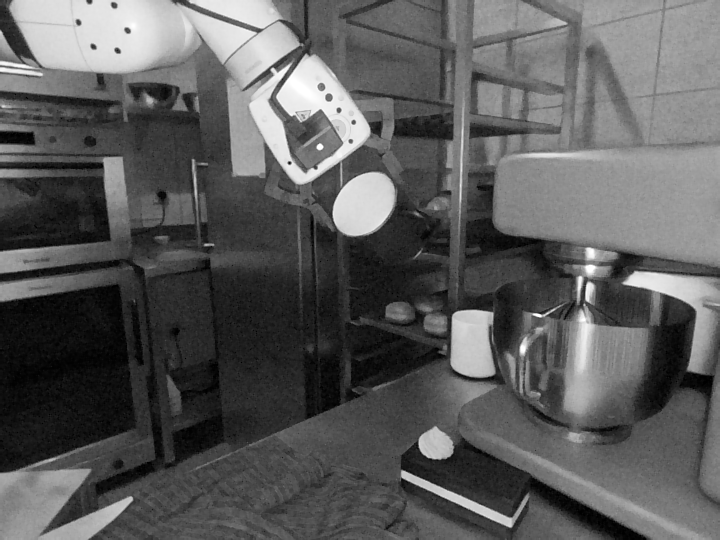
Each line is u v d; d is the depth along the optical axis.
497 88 1.487
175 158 2.344
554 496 0.479
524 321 0.486
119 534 0.431
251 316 1.601
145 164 2.253
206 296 2.564
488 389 0.717
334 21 1.157
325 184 1.350
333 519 0.435
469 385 0.731
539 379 0.485
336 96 0.457
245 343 1.666
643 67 1.179
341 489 0.468
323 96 0.454
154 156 2.276
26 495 0.683
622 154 0.427
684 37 1.108
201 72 1.620
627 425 0.524
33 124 1.457
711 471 0.412
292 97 0.451
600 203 0.445
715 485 0.409
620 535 0.427
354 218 0.559
